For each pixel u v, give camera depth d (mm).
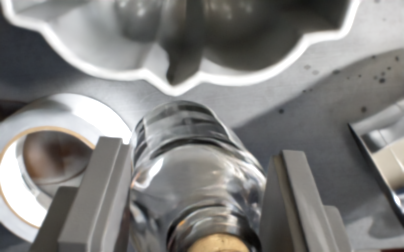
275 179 110
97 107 391
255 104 399
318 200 99
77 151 417
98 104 397
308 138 406
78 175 424
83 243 83
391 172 311
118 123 396
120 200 105
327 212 110
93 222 87
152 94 400
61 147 417
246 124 404
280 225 101
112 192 98
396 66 385
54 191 430
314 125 402
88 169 102
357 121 347
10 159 394
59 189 110
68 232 85
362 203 421
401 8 372
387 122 329
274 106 399
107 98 403
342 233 103
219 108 401
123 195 110
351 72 388
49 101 380
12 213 386
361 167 411
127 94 401
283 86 394
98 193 95
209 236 104
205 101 400
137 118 407
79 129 363
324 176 415
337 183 416
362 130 334
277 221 104
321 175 415
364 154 405
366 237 430
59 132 414
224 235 105
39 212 405
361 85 391
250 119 403
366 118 343
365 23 376
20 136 367
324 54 385
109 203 95
